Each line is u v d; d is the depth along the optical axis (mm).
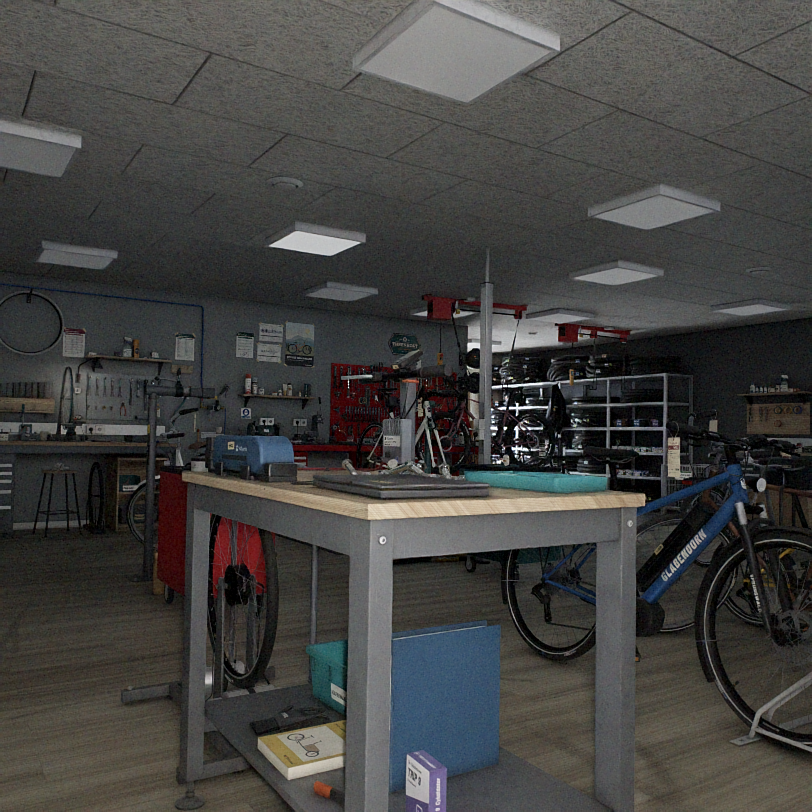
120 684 2989
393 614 4249
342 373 9527
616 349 12063
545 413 12535
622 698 1522
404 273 7307
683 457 10917
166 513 4310
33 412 7560
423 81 3214
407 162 4349
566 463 12190
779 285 7540
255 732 1874
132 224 5757
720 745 2496
